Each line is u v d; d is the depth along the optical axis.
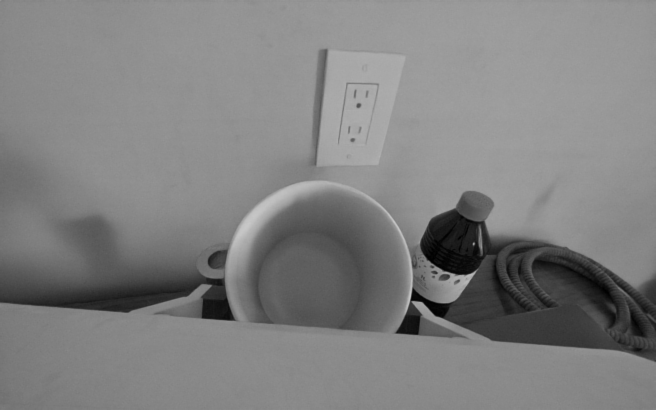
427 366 0.066
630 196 0.524
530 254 0.472
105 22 0.217
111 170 0.290
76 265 0.357
